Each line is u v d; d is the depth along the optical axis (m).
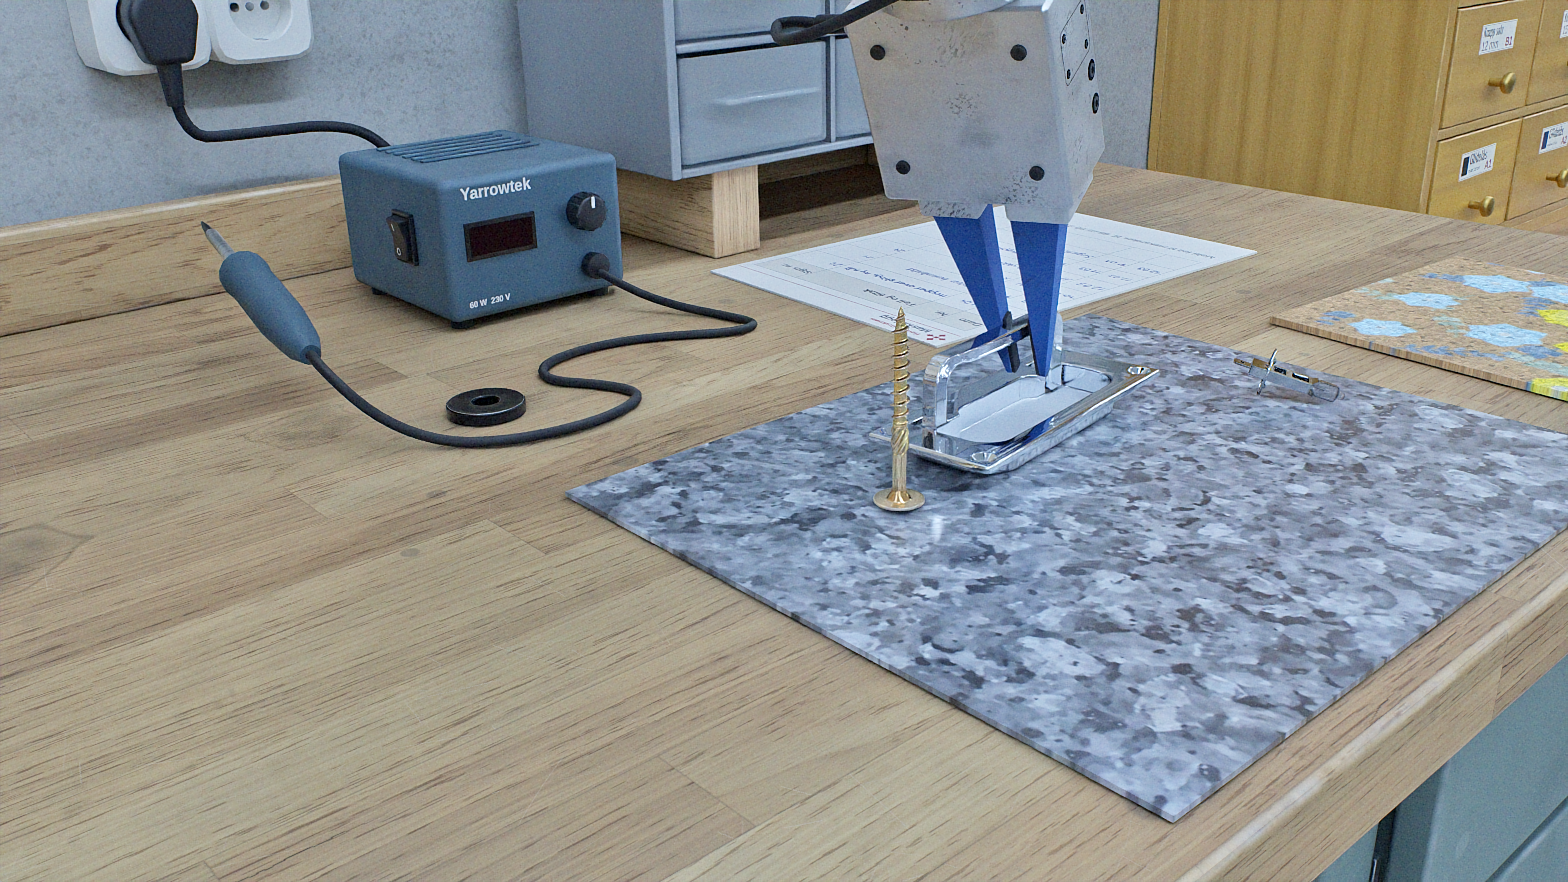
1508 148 1.479
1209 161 1.538
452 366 0.742
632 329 0.797
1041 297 0.612
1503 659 0.473
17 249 0.798
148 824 0.385
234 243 0.880
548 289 0.824
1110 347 0.740
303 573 0.523
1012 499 0.564
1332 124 1.422
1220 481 0.577
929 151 0.563
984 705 0.426
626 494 0.576
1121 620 0.472
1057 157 0.537
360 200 0.837
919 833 0.375
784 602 0.488
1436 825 0.550
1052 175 0.544
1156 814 0.380
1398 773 0.434
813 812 0.384
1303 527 0.535
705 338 0.778
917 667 0.447
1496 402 0.663
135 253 0.841
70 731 0.428
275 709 0.437
